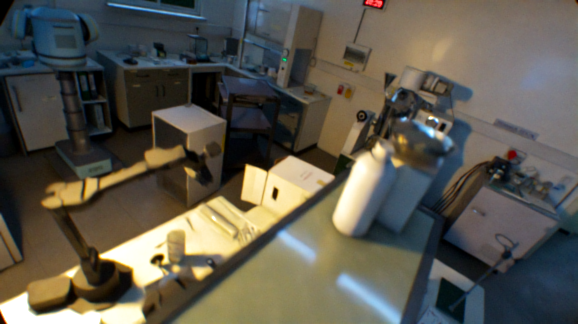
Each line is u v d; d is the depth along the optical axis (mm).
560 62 2432
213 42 4529
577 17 2233
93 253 848
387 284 518
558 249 3540
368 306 466
